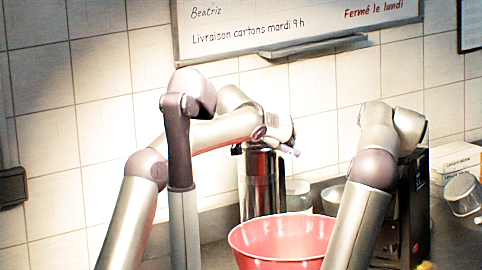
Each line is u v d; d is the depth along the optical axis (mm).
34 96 2832
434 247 3038
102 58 2906
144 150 2459
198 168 3114
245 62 3126
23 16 2778
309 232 2871
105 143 2956
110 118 2950
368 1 3291
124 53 2935
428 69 3462
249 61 3132
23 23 2781
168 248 3078
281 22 3153
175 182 2147
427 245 2972
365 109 2498
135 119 2987
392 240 2873
